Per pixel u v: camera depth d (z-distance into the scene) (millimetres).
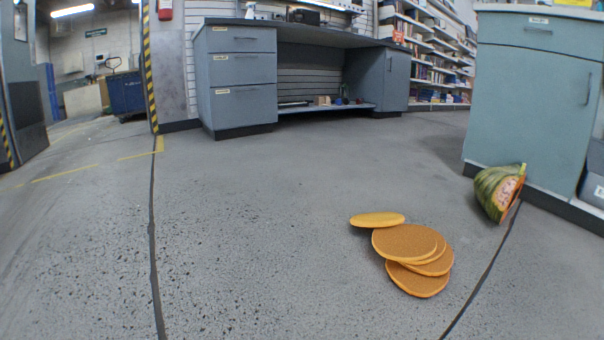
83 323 318
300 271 541
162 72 1771
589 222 499
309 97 2690
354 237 660
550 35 491
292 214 778
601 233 444
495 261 502
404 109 2659
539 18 504
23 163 1265
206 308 427
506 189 587
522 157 735
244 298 461
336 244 634
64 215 680
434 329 362
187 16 1699
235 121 1608
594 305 247
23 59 1175
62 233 578
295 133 1838
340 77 2835
